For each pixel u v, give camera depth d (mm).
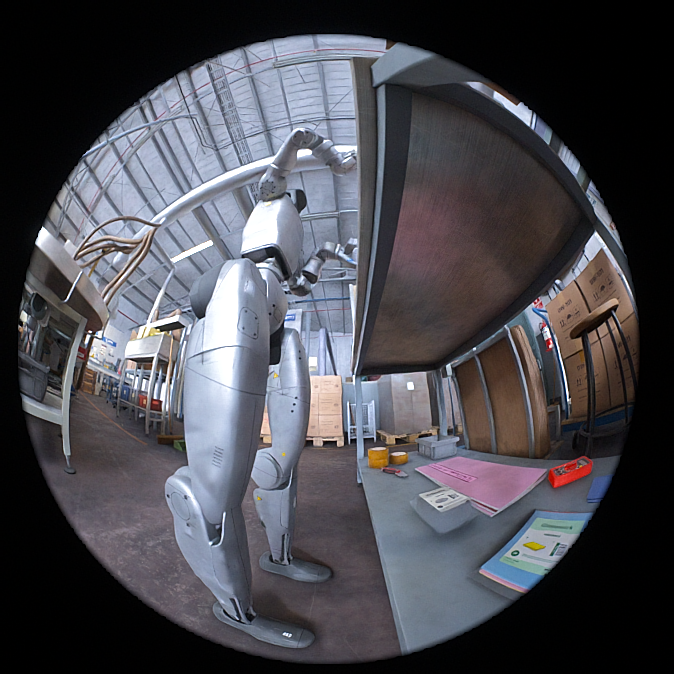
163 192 2599
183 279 6596
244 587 69
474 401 876
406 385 2517
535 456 320
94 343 3587
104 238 885
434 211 219
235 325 169
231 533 110
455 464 520
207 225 1954
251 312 191
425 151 121
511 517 108
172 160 1712
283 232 375
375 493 462
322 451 2122
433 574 81
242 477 146
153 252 4493
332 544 366
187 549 75
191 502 107
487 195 148
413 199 207
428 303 489
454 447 699
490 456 482
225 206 4069
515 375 533
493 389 699
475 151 84
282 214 376
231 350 160
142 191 2005
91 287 244
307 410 384
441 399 1046
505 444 551
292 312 4680
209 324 168
